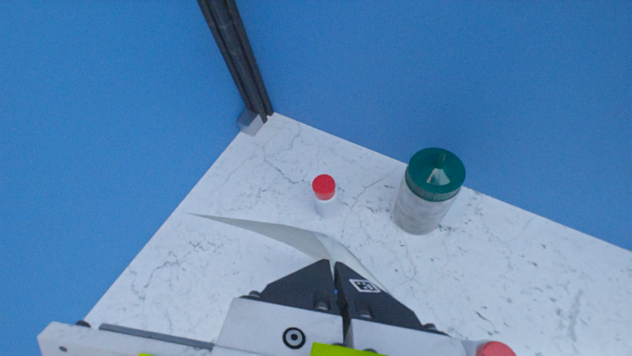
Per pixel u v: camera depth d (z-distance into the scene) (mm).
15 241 367
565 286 428
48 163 364
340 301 141
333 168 582
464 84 365
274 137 642
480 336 412
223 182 601
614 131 315
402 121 476
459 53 337
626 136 312
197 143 565
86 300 490
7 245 361
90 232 448
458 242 479
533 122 356
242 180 597
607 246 446
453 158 384
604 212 407
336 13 381
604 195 385
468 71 348
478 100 372
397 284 460
